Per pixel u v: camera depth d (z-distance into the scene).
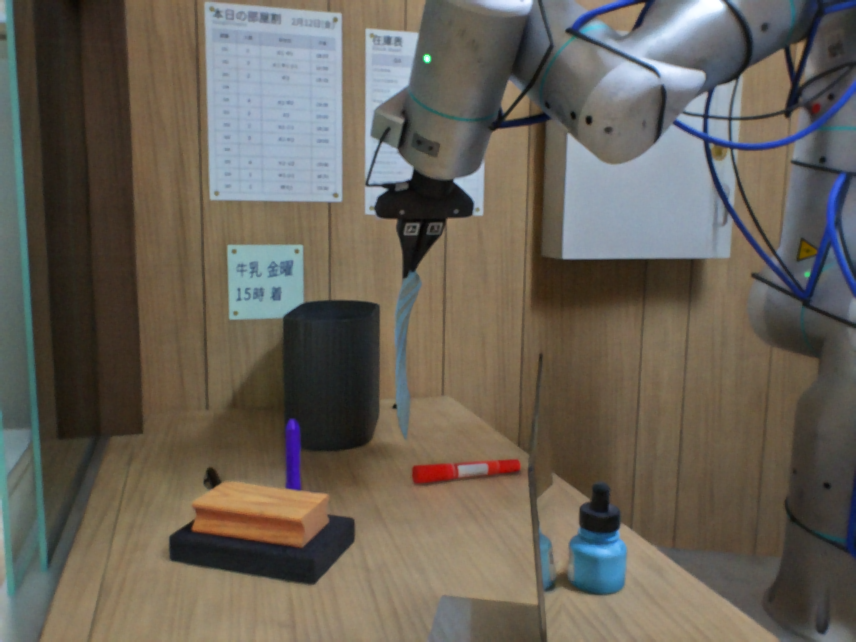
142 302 1.194
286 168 1.226
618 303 1.440
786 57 0.924
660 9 0.725
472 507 0.852
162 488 0.897
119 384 1.087
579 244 1.305
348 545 0.744
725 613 0.635
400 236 0.901
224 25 1.169
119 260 1.063
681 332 1.490
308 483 0.919
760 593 0.966
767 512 1.618
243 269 1.229
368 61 1.239
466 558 0.728
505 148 1.331
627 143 0.716
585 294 1.417
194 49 1.163
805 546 0.874
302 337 1.023
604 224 1.313
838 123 0.854
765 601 0.932
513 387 1.402
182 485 0.907
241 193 1.212
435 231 0.909
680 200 1.349
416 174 0.843
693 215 1.362
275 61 1.198
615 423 1.477
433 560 0.723
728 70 0.740
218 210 1.207
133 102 1.149
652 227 1.341
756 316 0.943
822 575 0.860
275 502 0.721
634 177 1.317
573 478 1.467
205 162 1.191
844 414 0.828
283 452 1.034
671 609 0.640
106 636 0.588
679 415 1.517
